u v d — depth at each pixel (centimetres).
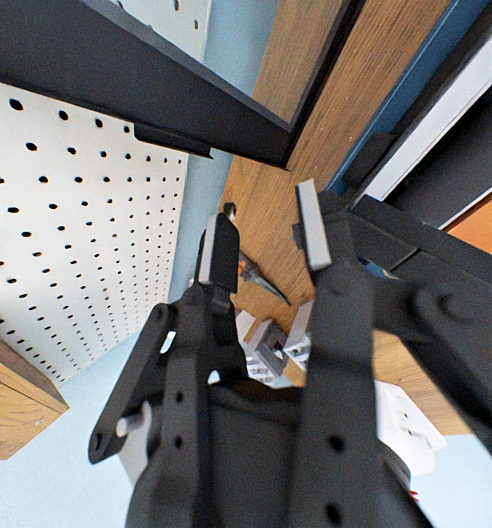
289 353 29.1
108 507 28.9
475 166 11.4
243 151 22.2
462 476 52.4
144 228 26.6
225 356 6.1
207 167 33.2
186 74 13.8
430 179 16.3
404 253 10.3
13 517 25.7
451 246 9.1
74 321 26.3
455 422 31.6
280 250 36.0
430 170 17.7
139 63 11.9
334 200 5.7
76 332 27.9
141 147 19.3
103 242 22.4
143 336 7.0
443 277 9.8
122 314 35.2
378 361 34.6
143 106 13.5
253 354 36.3
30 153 13.2
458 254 9.1
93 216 19.6
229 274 7.9
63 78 10.5
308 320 30.6
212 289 6.8
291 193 30.3
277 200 32.1
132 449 6.0
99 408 36.8
